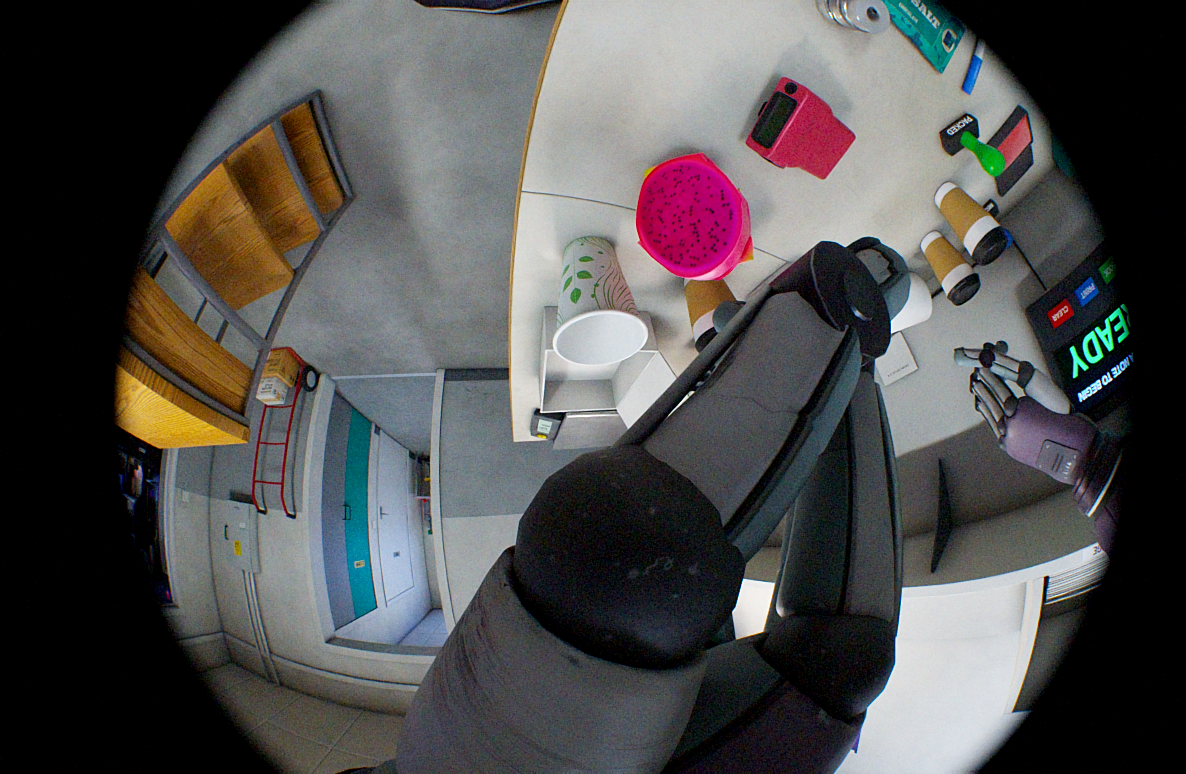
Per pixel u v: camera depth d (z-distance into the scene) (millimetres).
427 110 476
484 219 968
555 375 497
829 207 224
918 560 266
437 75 378
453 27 243
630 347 264
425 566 3538
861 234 256
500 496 1769
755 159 180
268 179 236
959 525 272
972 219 125
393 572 2426
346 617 1264
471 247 1079
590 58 98
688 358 528
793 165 156
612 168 186
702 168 158
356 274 956
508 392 2068
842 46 61
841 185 194
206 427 173
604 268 228
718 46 89
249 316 737
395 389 2033
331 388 1612
